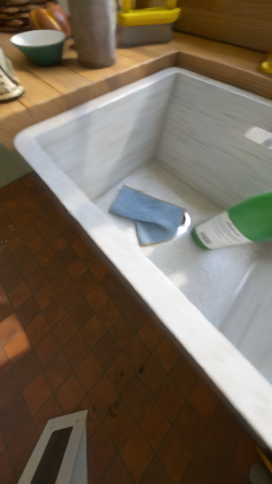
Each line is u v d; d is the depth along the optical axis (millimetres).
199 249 321
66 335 765
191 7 267
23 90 168
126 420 628
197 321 83
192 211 368
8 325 785
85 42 183
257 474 553
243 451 591
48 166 141
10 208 1137
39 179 1281
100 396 662
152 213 336
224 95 227
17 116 158
